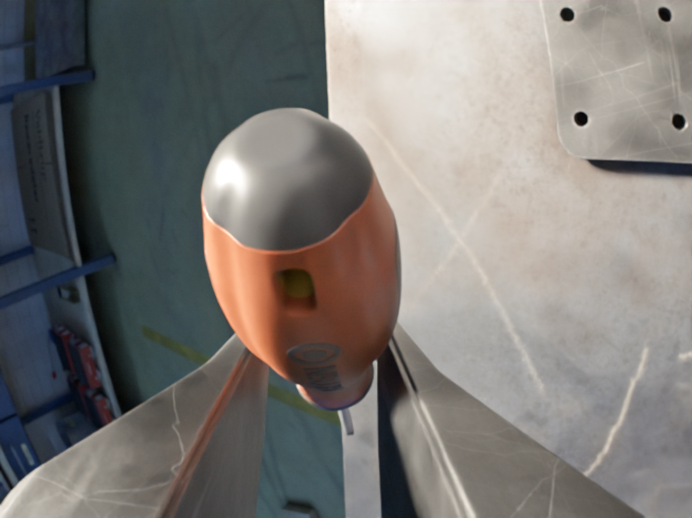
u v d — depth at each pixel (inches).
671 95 5.30
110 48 65.10
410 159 8.60
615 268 6.96
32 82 60.10
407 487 2.75
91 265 76.07
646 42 5.26
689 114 5.21
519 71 6.96
